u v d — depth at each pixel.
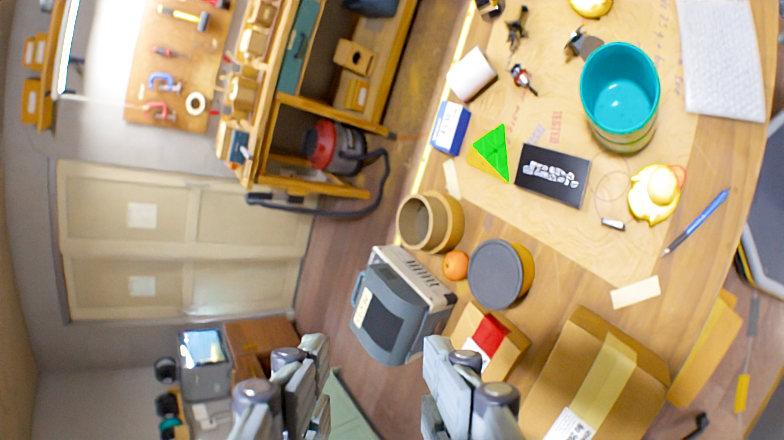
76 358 1.435
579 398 0.312
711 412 0.643
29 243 1.049
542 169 0.450
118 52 1.184
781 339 0.466
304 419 0.092
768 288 0.439
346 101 1.885
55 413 1.082
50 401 1.110
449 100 0.612
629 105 0.358
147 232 1.684
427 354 0.137
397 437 1.794
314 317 2.553
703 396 0.683
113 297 1.635
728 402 0.597
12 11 0.589
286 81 1.410
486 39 0.550
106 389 1.524
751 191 0.228
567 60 0.435
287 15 1.253
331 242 2.403
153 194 1.642
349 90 1.869
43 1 0.683
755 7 0.189
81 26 0.968
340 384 2.102
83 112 1.145
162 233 1.764
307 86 2.101
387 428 1.863
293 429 0.083
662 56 0.320
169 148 1.606
